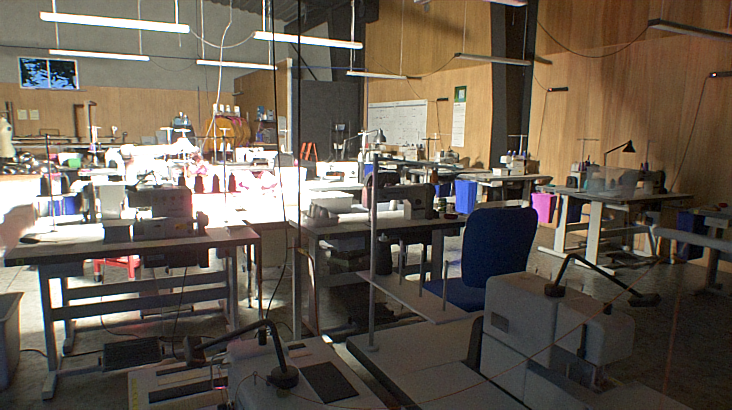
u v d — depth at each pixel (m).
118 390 2.454
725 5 4.640
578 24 6.177
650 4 5.313
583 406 0.947
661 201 4.958
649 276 4.604
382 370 1.239
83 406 2.304
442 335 1.456
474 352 1.262
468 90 8.232
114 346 2.699
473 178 6.308
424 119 9.469
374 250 1.302
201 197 4.173
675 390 2.560
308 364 1.261
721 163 4.768
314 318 3.149
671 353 2.994
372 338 1.346
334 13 11.644
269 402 0.683
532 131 6.997
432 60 9.122
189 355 0.775
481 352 1.223
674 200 4.869
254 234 2.734
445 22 8.689
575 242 5.604
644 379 2.673
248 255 3.541
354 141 12.003
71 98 14.030
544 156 6.824
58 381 2.519
